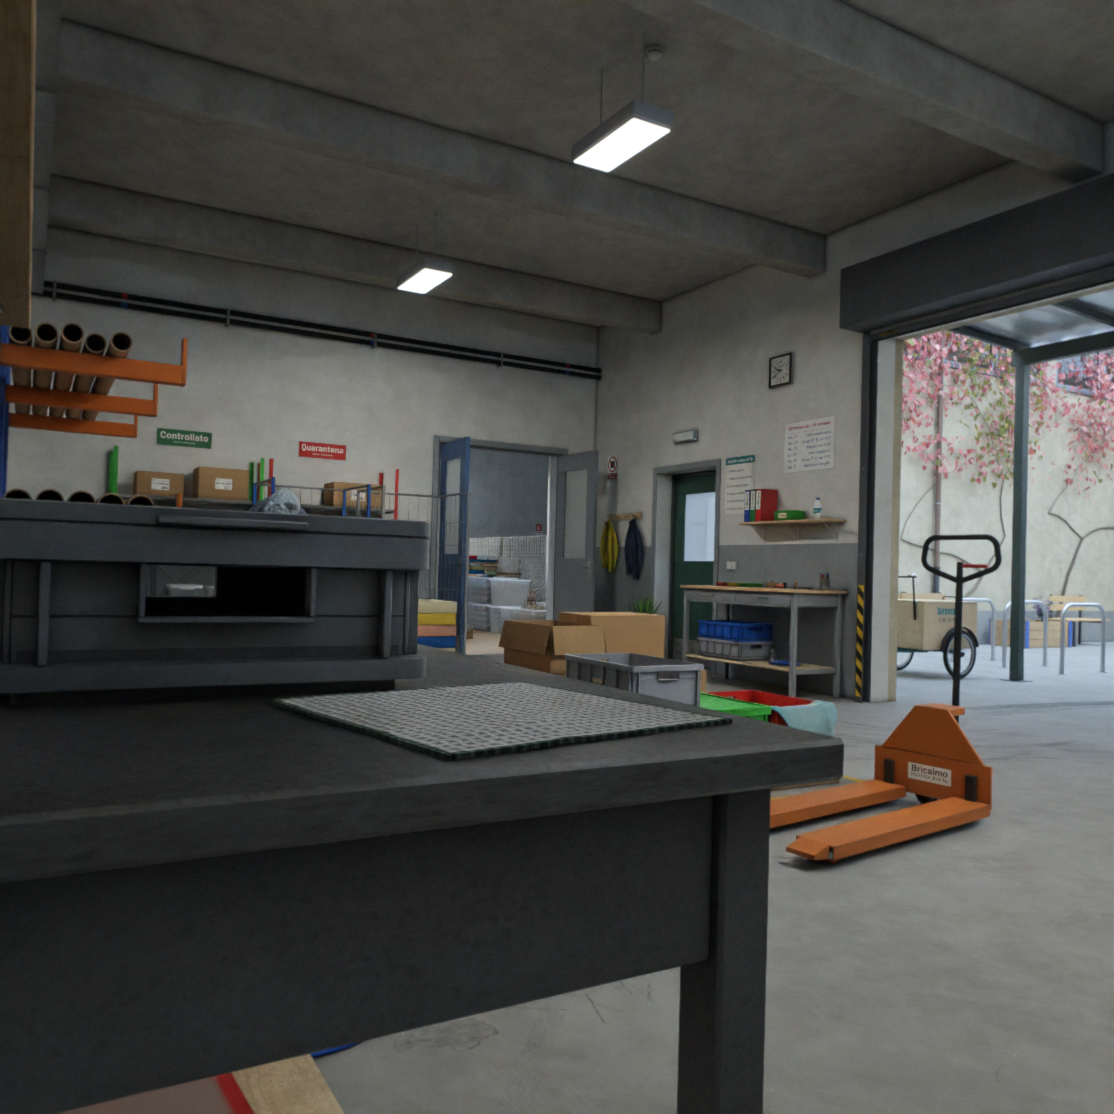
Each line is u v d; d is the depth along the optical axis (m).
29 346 2.731
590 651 4.998
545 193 6.667
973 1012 2.136
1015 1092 1.805
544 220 7.897
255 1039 0.421
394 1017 0.454
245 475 8.780
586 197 6.840
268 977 0.424
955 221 6.935
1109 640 16.738
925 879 3.080
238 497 8.749
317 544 0.668
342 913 0.441
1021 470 9.457
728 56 5.325
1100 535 16.605
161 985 0.401
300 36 5.245
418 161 6.182
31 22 0.524
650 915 0.531
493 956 0.481
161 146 6.689
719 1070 0.547
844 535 7.779
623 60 5.398
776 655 8.433
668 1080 1.813
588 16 4.980
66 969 0.383
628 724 0.568
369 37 5.236
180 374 2.938
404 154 6.133
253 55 5.455
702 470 9.701
